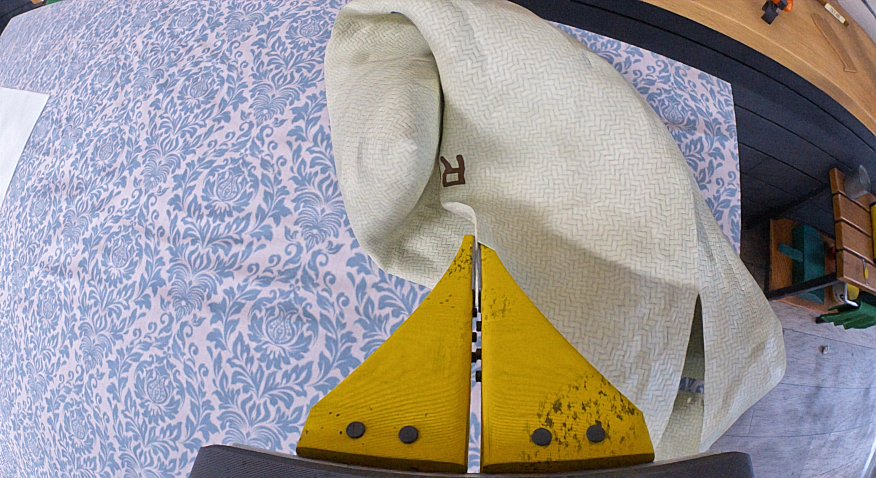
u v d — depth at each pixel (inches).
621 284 6.63
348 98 8.25
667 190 6.65
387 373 3.78
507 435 3.00
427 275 9.19
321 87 11.68
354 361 9.14
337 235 10.15
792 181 31.49
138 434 8.49
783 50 10.16
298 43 12.35
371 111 7.17
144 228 10.46
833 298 32.25
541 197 7.91
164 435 8.51
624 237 6.83
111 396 8.82
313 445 3.01
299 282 9.80
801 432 32.11
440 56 7.47
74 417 8.52
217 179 10.85
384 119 6.66
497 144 7.87
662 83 11.36
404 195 7.25
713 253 6.69
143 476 8.06
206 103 11.78
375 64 8.79
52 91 13.00
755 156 31.17
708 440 6.52
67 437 8.26
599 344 6.21
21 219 10.90
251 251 10.11
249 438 8.55
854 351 34.15
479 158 8.30
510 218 7.86
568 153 7.45
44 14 15.98
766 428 33.45
